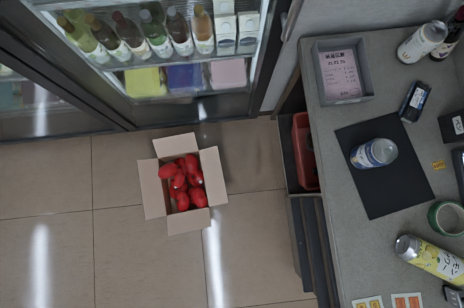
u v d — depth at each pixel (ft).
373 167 2.159
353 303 2.194
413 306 2.187
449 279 2.073
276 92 4.146
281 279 4.749
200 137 5.189
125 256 4.815
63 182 5.041
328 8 2.318
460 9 2.043
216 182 4.454
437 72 2.543
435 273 2.090
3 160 5.112
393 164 2.378
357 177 2.358
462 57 2.457
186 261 4.801
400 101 2.494
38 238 4.868
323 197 2.411
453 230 2.296
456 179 2.371
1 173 5.069
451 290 2.107
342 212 2.322
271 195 5.000
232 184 5.035
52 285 4.731
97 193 5.006
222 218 4.929
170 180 4.704
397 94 2.506
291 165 4.765
